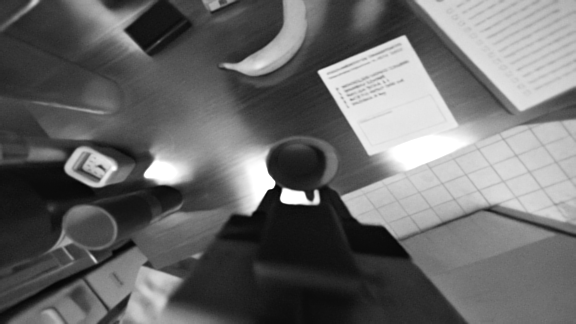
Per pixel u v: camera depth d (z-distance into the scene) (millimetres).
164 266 260
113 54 237
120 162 225
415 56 195
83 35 225
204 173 239
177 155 241
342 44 204
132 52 234
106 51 238
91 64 242
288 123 219
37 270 433
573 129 919
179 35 224
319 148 169
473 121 196
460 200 1015
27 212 233
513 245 746
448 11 185
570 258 620
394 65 198
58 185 277
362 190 1072
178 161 241
